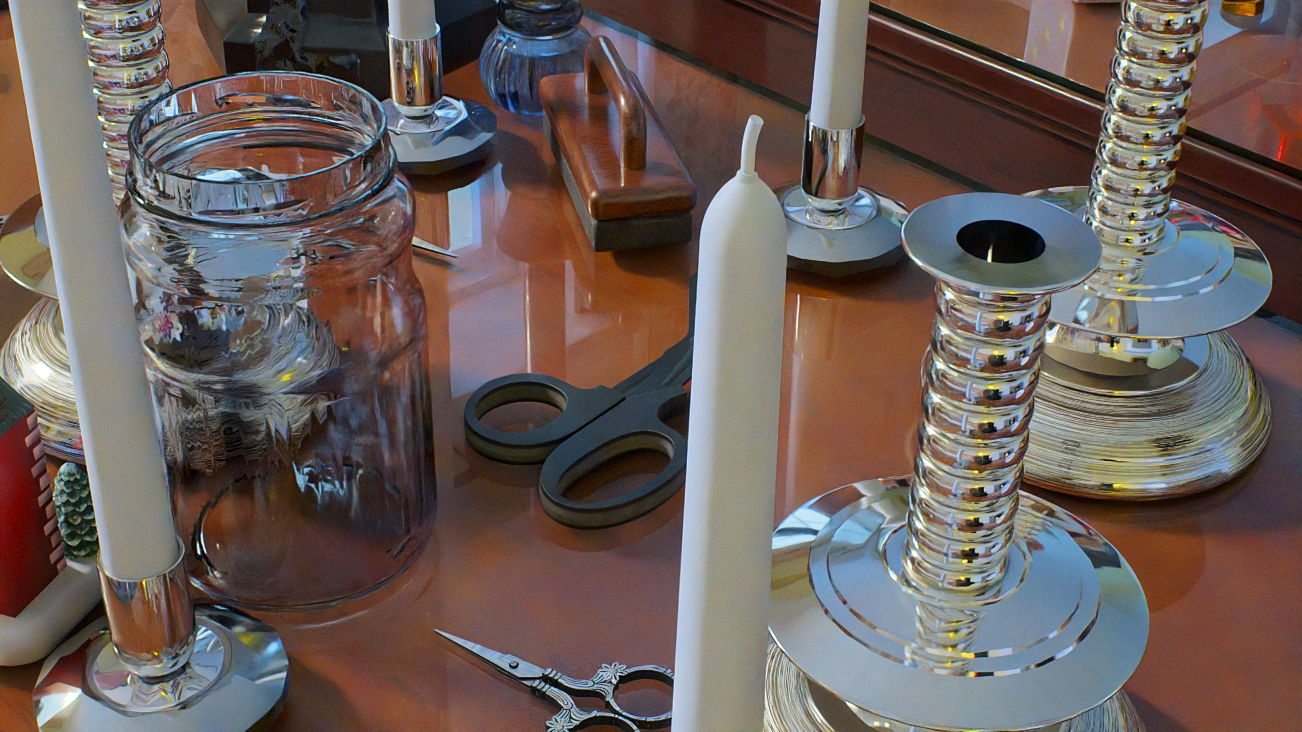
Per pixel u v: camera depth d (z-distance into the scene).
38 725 0.561
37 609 0.600
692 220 0.862
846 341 0.777
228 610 0.603
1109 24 1.064
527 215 0.864
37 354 0.699
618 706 0.579
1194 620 0.633
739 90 0.982
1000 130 1.047
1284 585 0.650
